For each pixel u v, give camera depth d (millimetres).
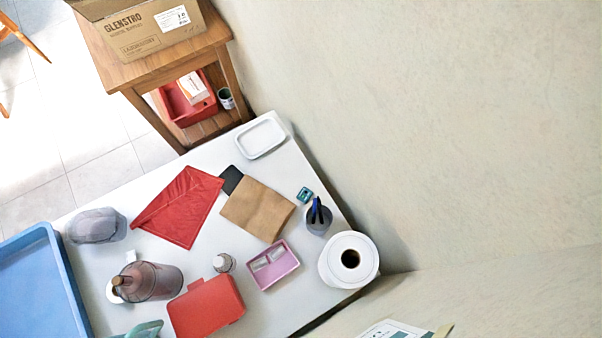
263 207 882
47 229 824
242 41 1137
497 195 345
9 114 1956
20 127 1920
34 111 1962
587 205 254
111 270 839
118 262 847
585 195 252
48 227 826
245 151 959
